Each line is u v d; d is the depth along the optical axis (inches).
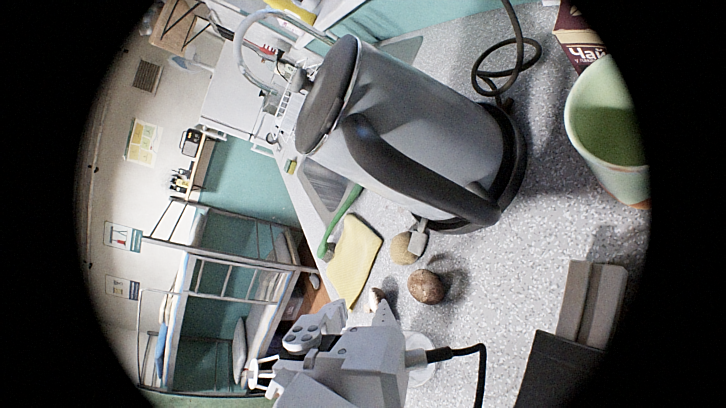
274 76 67.55
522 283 9.41
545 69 10.63
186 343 120.67
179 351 114.60
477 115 9.83
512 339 9.07
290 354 5.24
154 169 89.83
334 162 9.07
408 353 5.21
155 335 113.27
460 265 12.04
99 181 82.14
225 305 125.17
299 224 123.82
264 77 66.67
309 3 34.72
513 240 10.20
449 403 10.29
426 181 6.31
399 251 13.69
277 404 3.08
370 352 4.67
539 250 9.21
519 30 8.50
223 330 130.62
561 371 6.05
